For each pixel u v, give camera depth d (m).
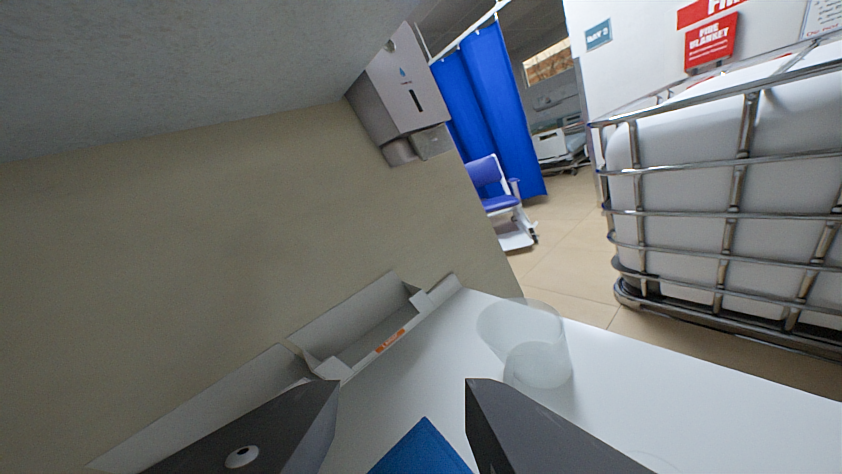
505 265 0.807
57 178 0.268
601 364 0.364
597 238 1.924
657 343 1.043
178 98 0.246
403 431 0.371
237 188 0.363
